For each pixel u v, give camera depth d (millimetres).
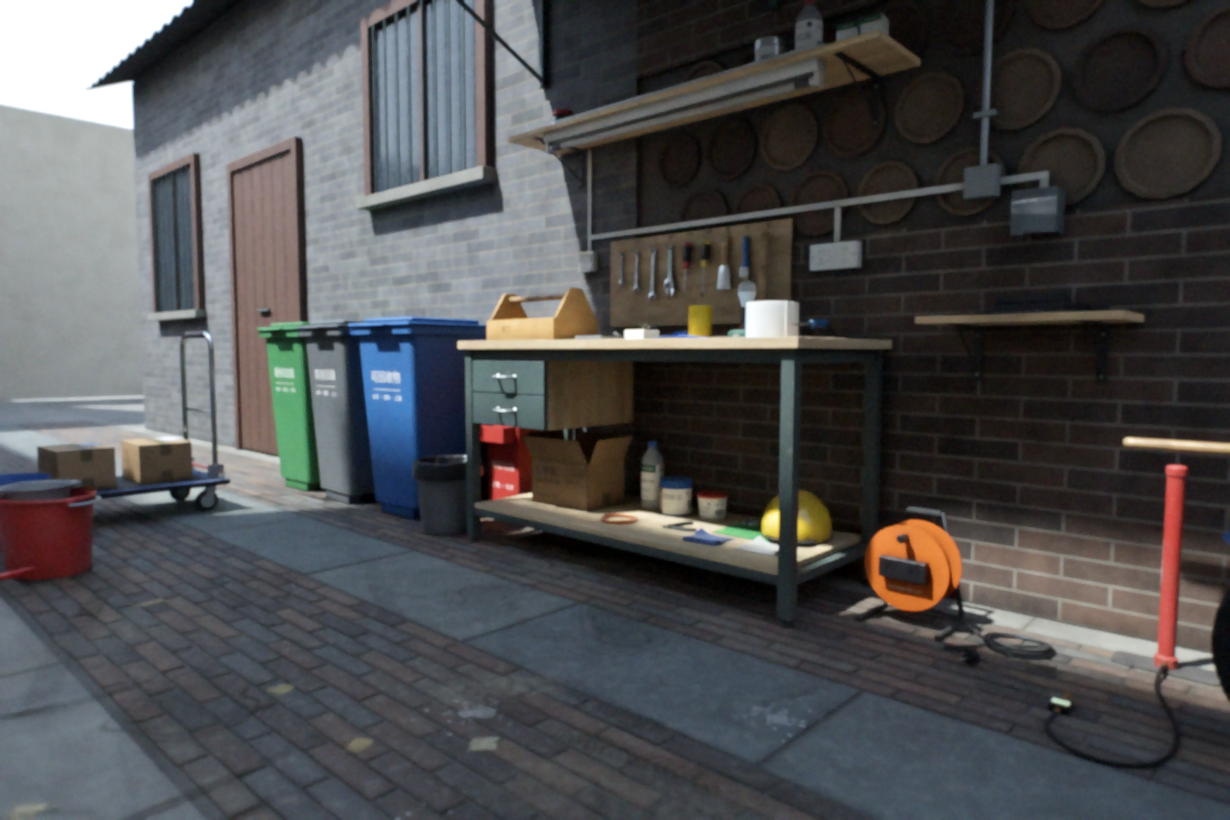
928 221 2411
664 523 2716
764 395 2820
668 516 2832
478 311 3934
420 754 1461
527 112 3607
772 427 2804
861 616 2193
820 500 2501
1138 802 1311
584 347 2578
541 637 2062
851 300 2575
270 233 5439
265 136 5480
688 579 2598
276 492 4185
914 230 2422
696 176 2999
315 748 1481
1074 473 2156
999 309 2155
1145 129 2017
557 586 2525
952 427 2374
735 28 2823
